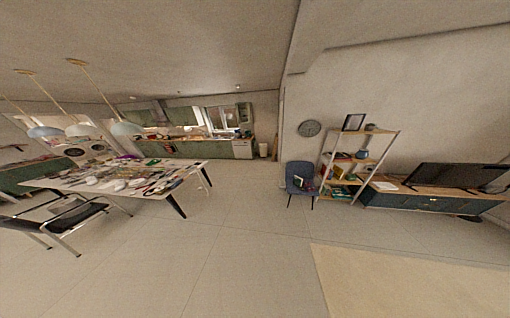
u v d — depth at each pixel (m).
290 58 0.875
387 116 1.230
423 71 0.998
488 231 1.255
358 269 1.016
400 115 1.206
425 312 0.790
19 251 1.324
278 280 0.982
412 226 1.349
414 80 1.039
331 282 0.950
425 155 1.398
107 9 0.537
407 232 1.290
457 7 0.642
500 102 1.031
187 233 1.418
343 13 0.439
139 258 1.193
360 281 0.946
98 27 0.637
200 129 3.752
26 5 0.498
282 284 0.958
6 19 0.558
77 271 1.117
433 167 1.152
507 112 1.062
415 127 1.247
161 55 0.965
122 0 0.500
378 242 1.212
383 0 0.572
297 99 1.273
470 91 1.022
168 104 3.437
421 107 1.141
